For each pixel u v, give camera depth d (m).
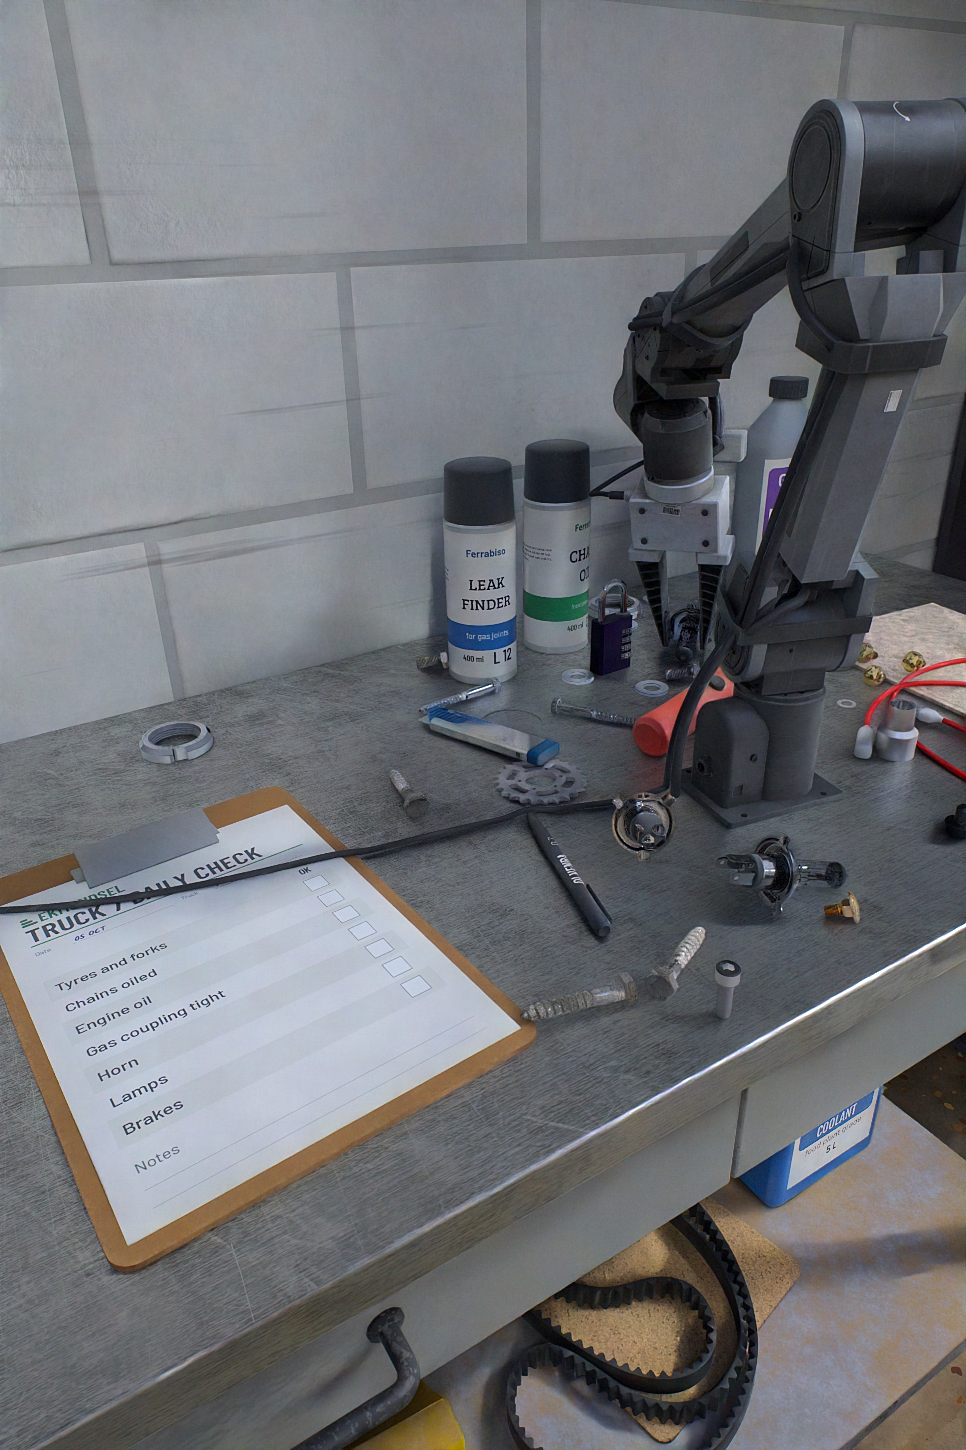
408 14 0.809
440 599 1.046
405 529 0.991
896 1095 1.596
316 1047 0.510
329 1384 0.481
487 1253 0.510
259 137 0.786
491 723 0.818
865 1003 0.557
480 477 0.830
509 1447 0.991
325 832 0.693
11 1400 0.363
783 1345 1.072
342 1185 0.440
